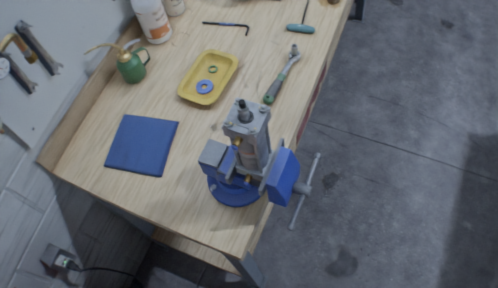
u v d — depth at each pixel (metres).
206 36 1.177
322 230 1.746
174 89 1.093
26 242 0.999
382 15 2.328
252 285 1.663
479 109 1.931
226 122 0.630
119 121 1.065
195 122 1.031
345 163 1.888
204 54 1.110
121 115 1.074
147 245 1.778
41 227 1.050
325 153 1.927
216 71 1.098
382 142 1.916
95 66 1.085
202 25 1.203
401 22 2.284
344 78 2.127
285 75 1.049
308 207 1.807
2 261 0.917
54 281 1.165
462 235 1.635
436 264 1.594
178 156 0.989
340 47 2.236
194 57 1.141
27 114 0.863
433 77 2.064
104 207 1.351
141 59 1.167
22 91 0.826
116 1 1.039
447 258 1.598
